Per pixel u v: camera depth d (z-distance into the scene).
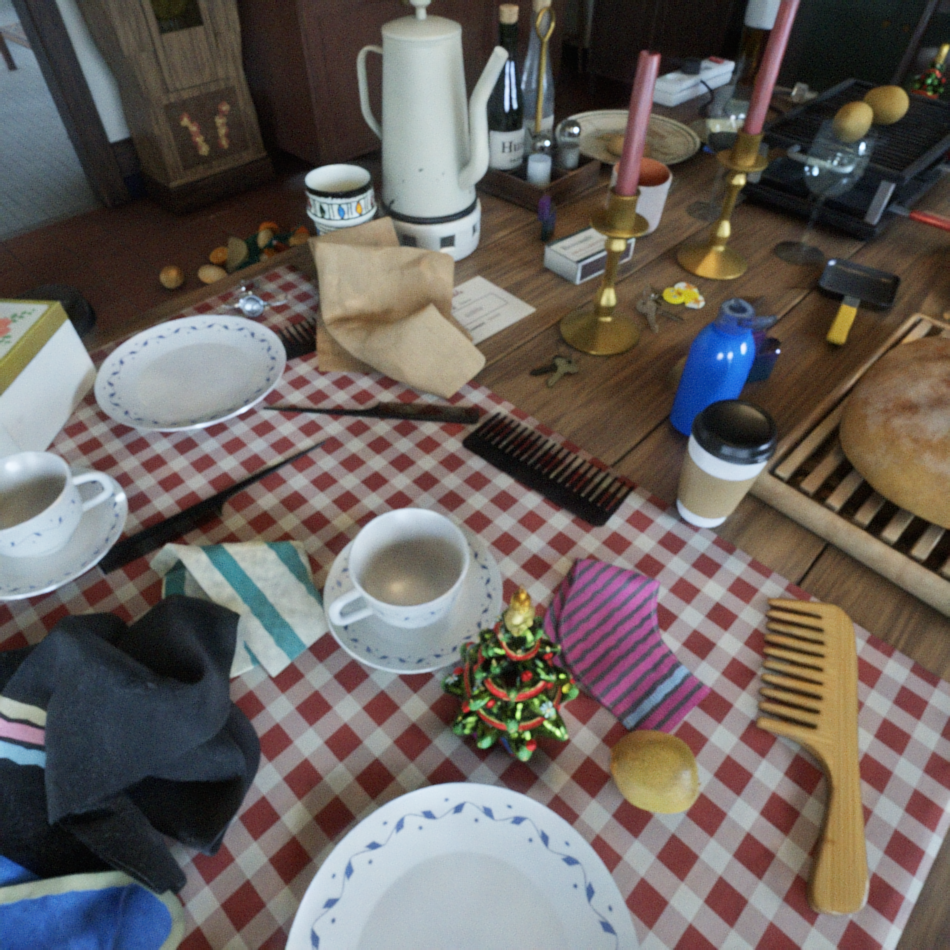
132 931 0.348
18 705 0.428
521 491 0.592
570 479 0.599
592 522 0.564
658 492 0.593
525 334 0.757
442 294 0.731
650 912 0.374
